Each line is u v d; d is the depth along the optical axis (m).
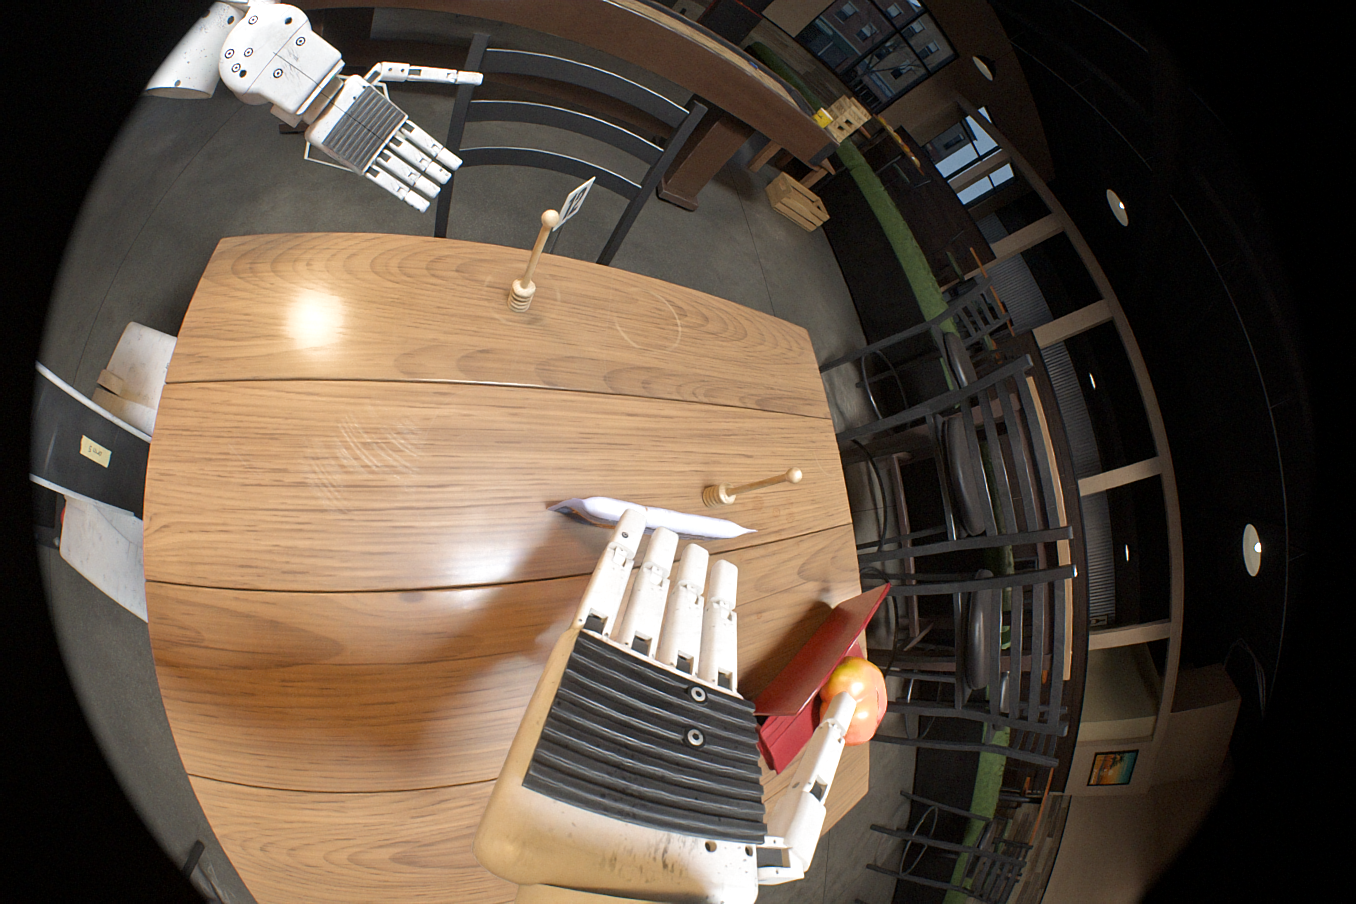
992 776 1.254
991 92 3.003
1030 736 0.883
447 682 0.197
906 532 1.628
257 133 0.501
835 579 0.434
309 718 0.130
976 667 0.744
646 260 1.448
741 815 0.076
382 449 0.213
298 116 0.114
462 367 0.259
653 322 0.375
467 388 0.258
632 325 0.359
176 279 0.371
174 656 0.072
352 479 0.196
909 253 2.110
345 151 0.185
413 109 0.963
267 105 0.497
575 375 0.312
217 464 0.131
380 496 0.205
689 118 0.458
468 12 0.511
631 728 0.090
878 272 2.315
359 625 0.175
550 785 0.063
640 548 0.305
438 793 0.161
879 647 1.697
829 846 1.183
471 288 0.275
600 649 0.110
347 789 0.125
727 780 0.085
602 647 0.111
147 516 0.081
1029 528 0.648
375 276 0.227
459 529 0.232
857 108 1.779
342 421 0.198
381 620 0.185
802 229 2.472
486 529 0.243
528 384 0.287
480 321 0.274
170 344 0.240
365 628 0.177
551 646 0.244
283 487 0.164
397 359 0.230
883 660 1.301
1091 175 2.818
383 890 0.094
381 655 0.177
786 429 0.448
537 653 0.237
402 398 0.228
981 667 0.744
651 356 0.362
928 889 1.151
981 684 0.753
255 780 0.080
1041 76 1.916
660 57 0.850
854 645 0.401
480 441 0.255
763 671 0.340
